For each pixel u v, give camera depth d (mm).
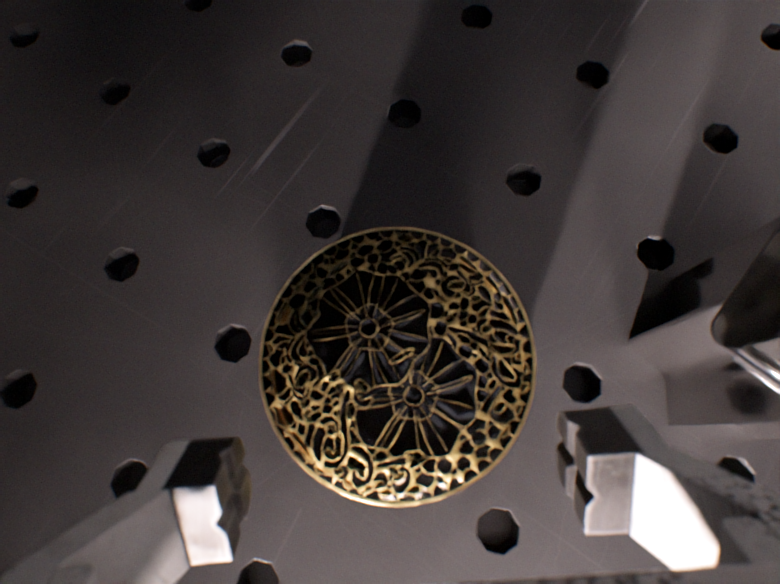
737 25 200
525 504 156
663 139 188
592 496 95
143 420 168
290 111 198
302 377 168
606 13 204
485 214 183
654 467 88
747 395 124
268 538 156
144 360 173
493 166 188
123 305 179
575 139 189
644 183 183
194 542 97
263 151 193
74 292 181
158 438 166
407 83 199
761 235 130
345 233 183
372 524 156
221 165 192
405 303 129
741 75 194
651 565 150
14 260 185
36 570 76
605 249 177
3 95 205
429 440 122
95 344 175
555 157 188
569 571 151
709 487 80
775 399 114
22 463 166
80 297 180
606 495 94
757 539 70
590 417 102
